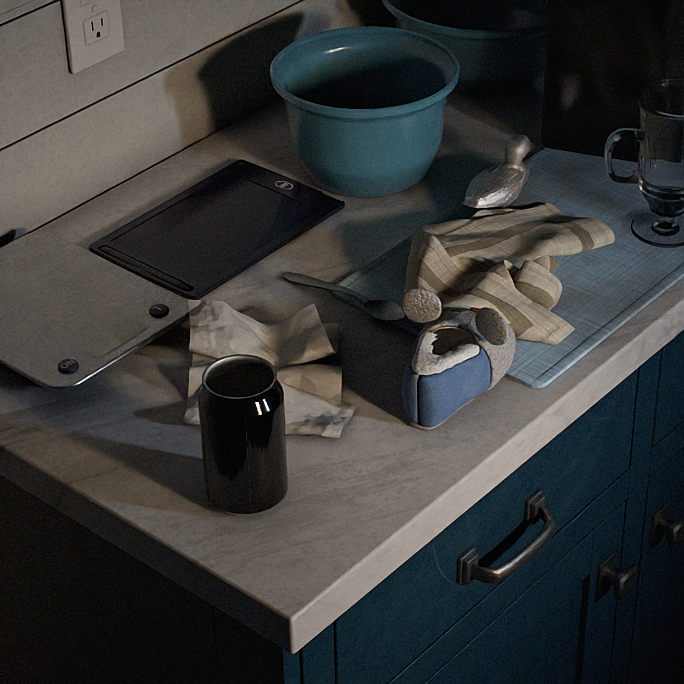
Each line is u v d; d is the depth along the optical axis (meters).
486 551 1.577
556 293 1.610
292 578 1.337
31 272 1.658
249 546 1.367
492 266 1.638
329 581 1.333
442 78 1.797
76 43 1.700
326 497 1.413
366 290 1.648
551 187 1.796
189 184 1.822
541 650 1.774
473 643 1.627
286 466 1.394
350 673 1.466
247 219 1.756
